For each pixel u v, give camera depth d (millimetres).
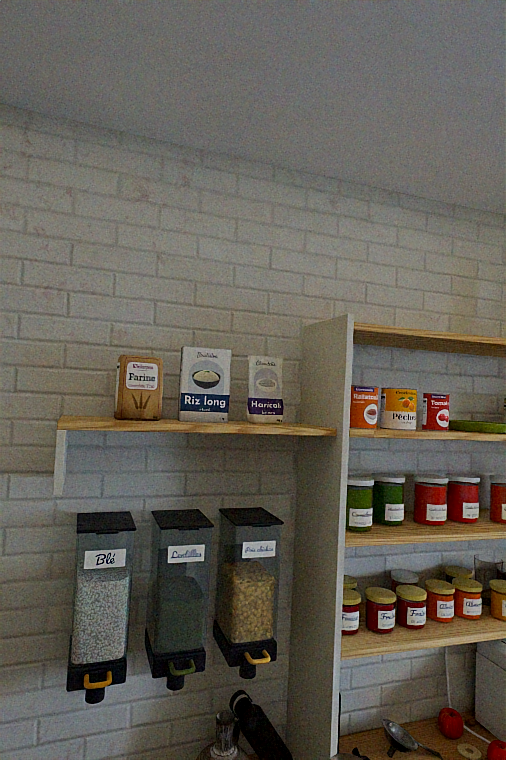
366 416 1316
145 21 947
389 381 1612
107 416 1315
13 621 1234
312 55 1014
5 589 1229
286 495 1484
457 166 1445
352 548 1556
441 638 1342
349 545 1248
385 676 1588
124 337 1333
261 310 1467
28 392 1252
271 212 1483
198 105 1204
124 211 1339
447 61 1015
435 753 1460
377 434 1281
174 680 1205
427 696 1639
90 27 971
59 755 1265
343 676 1538
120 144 1339
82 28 975
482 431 1452
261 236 1471
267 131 1303
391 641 1308
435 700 1650
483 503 1732
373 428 1325
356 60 1023
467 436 1378
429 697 1642
